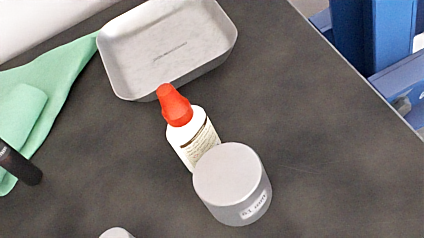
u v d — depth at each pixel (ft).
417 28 2.213
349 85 1.440
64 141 1.680
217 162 1.241
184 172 1.436
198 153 1.320
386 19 1.561
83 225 1.434
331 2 1.830
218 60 1.540
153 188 1.436
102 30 1.800
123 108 1.688
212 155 1.260
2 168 1.596
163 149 1.516
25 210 1.542
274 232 1.231
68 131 1.705
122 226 1.388
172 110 1.183
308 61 1.550
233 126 1.484
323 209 1.227
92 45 1.888
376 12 1.516
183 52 1.704
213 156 1.257
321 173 1.291
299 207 1.251
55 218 1.484
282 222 1.240
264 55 1.629
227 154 1.247
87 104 1.761
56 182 1.574
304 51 1.582
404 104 1.884
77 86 1.843
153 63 1.719
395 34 1.640
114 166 1.537
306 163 1.324
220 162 1.238
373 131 1.319
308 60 1.552
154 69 1.697
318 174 1.292
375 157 1.270
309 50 1.577
